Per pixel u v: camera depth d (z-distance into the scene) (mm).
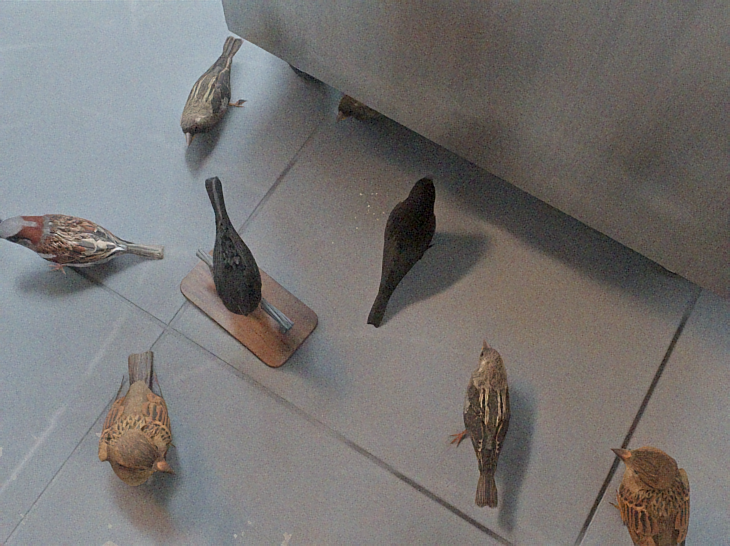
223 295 652
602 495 690
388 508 680
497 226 787
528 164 649
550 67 542
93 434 697
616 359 738
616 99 532
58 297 744
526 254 776
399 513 679
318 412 710
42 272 754
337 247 773
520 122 610
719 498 692
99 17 871
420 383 723
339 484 687
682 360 739
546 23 511
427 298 755
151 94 835
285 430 703
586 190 634
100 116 822
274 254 768
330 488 685
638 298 762
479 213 792
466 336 742
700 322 754
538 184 664
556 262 774
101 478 682
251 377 721
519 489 689
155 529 668
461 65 593
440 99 643
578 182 631
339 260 768
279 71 851
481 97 611
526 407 718
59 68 844
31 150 804
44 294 745
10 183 789
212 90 785
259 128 823
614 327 750
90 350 726
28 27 863
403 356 733
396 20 592
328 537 669
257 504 678
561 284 765
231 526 670
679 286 768
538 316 752
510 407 690
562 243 782
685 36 459
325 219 785
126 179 795
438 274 765
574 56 521
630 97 523
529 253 777
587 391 725
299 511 677
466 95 619
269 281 751
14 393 708
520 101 589
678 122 518
